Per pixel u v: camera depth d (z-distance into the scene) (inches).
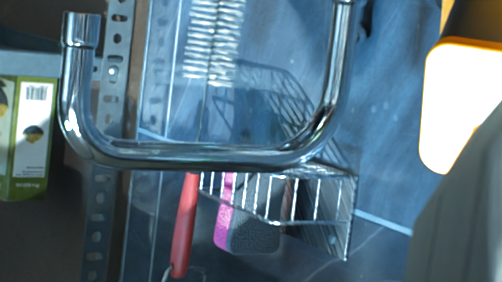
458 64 14.29
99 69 57.45
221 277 50.83
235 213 44.62
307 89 45.86
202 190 45.61
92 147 33.90
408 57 40.78
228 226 44.95
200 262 52.41
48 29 69.14
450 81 14.42
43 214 68.83
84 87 33.45
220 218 45.43
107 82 57.69
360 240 42.69
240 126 49.95
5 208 74.07
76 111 33.44
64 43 33.27
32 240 70.12
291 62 46.86
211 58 47.46
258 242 45.37
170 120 55.23
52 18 68.68
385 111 41.74
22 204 71.67
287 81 47.05
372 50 42.49
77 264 64.53
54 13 68.46
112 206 59.00
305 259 45.57
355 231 42.96
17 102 61.86
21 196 62.93
